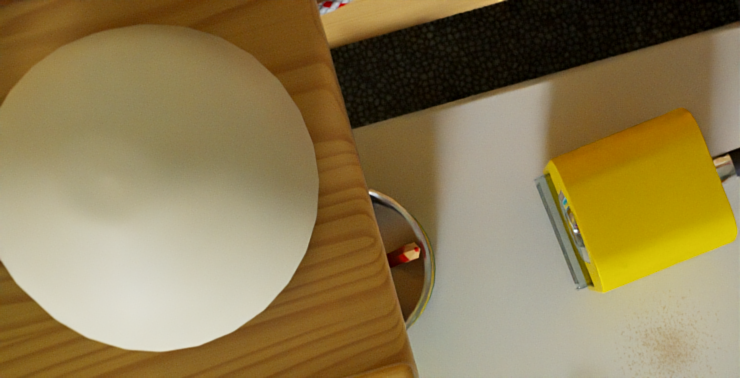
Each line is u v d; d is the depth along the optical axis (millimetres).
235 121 388
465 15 1537
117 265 379
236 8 486
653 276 808
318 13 490
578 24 1536
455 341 807
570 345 807
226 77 395
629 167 702
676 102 811
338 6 631
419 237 711
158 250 379
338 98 487
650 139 705
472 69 1535
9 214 384
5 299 484
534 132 811
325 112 485
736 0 1535
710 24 1535
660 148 702
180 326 400
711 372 806
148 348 423
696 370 806
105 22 486
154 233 377
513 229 809
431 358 807
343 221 484
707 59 812
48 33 486
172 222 378
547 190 810
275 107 410
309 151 426
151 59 387
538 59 1535
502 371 807
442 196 810
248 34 486
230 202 385
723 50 812
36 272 386
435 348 807
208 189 381
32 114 383
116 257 378
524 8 1536
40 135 380
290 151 409
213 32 486
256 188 390
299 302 483
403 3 682
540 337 807
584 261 803
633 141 706
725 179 727
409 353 484
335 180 484
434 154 811
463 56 1535
